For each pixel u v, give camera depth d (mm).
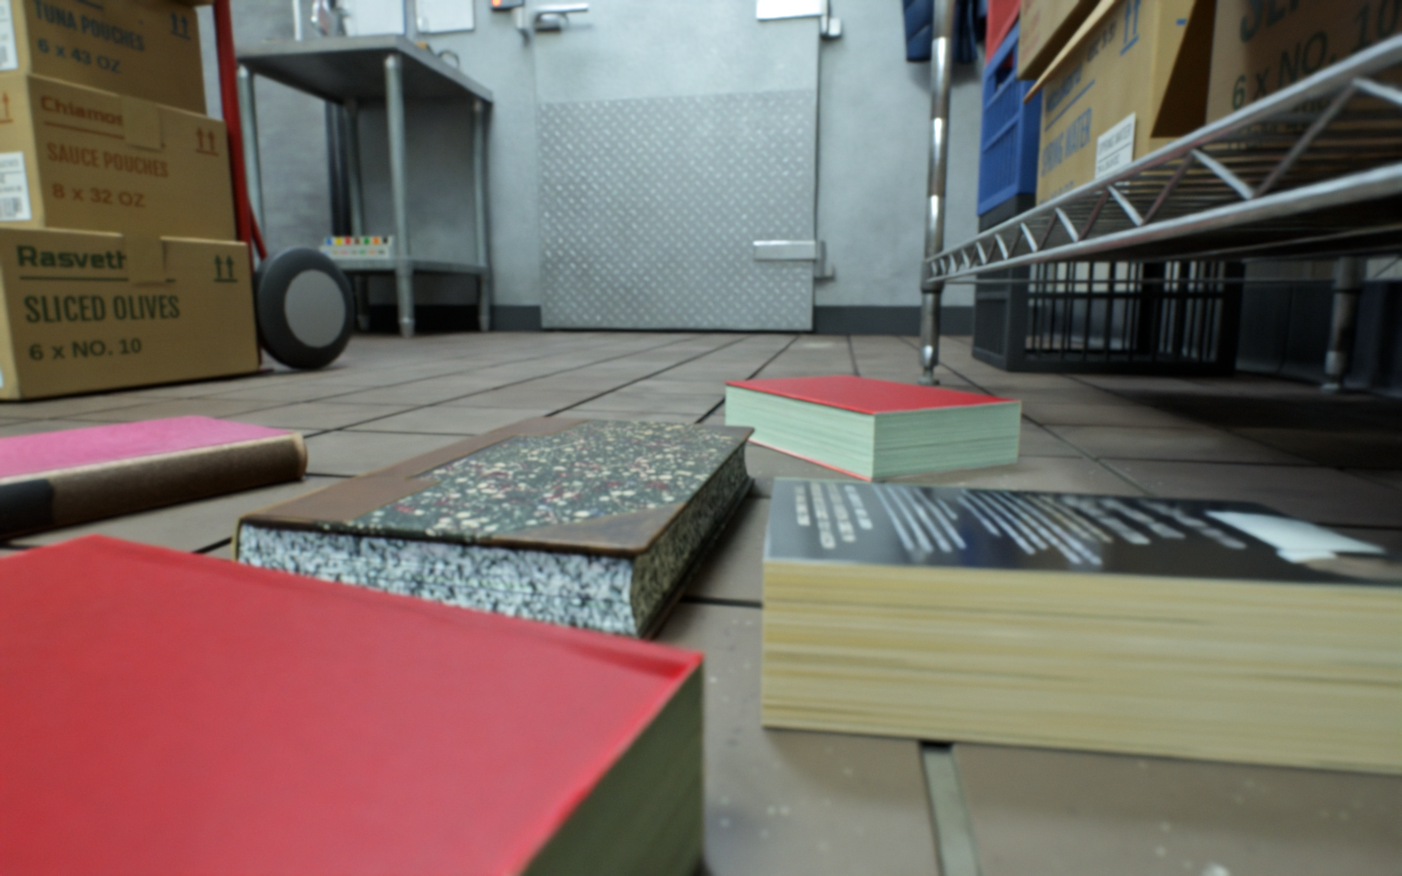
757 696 218
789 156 2463
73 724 123
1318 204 180
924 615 190
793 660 196
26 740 119
